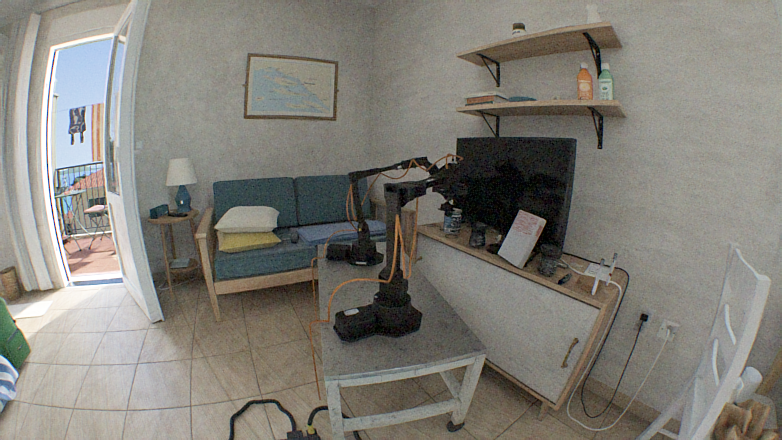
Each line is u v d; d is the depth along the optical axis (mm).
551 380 747
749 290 165
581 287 709
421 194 789
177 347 1101
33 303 843
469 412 897
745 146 307
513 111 1103
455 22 1427
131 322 1171
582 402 808
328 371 619
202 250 1288
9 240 793
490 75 1296
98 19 979
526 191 972
